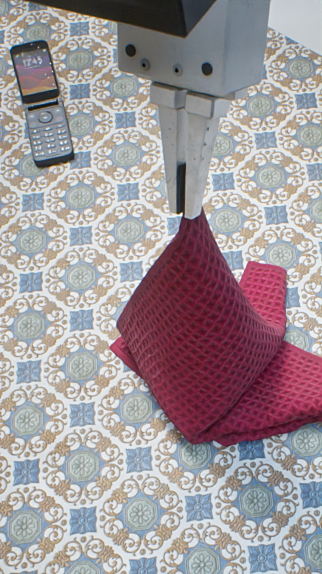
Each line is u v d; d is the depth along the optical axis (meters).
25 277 0.682
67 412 0.626
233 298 0.508
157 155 0.734
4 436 0.619
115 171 0.727
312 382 0.613
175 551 0.576
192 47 0.348
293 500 0.589
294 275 0.673
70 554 0.578
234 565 0.570
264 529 0.580
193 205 0.424
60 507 0.593
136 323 0.568
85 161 0.734
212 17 0.335
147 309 0.537
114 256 0.688
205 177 0.420
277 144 0.734
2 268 0.686
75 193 0.718
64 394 0.633
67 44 0.799
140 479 0.600
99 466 0.606
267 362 0.596
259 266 0.673
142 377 0.634
